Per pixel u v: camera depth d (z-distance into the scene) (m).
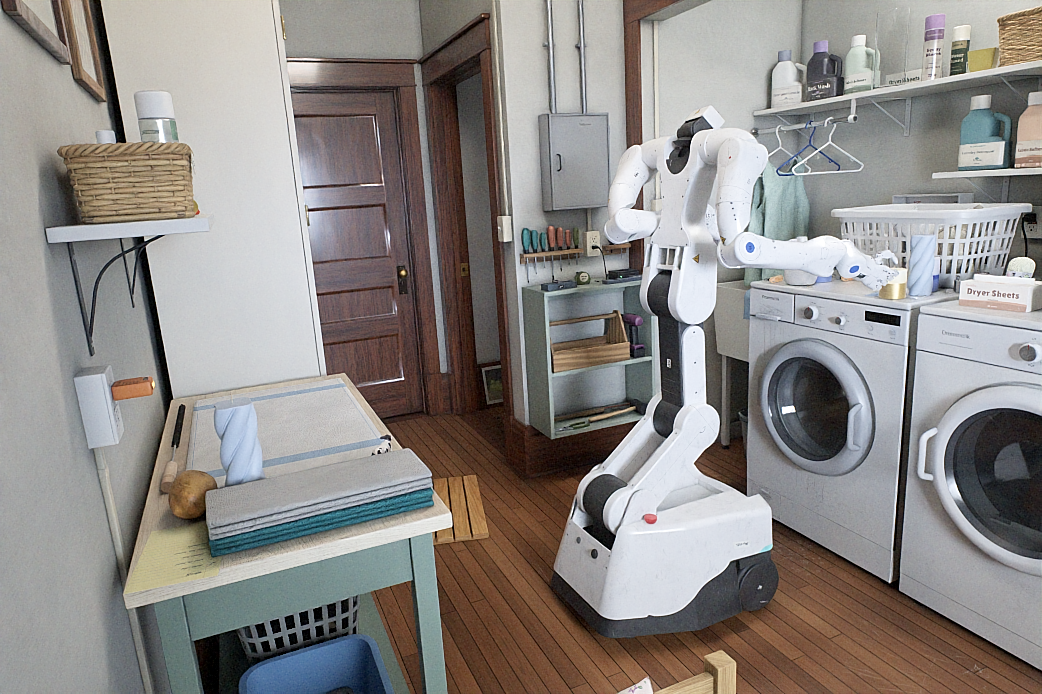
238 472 1.210
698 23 3.151
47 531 0.790
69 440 0.944
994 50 2.429
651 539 2.038
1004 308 1.887
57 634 0.769
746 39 3.272
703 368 2.168
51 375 0.905
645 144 2.211
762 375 2.622
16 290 0.814
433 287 4.238
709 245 2.046
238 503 1.103
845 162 3.263
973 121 2.470
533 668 2.020
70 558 0.863
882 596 2.257
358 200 4.052
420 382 4.411
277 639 1.747
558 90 3.055
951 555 2.036
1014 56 2.285
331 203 3.994
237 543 1.068
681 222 2.045
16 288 0.815
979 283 1.933
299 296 2.112
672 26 3.101
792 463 2.602
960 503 1.953
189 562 1.051
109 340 1.346
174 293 1.972
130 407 1.465
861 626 2.115
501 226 3.118
